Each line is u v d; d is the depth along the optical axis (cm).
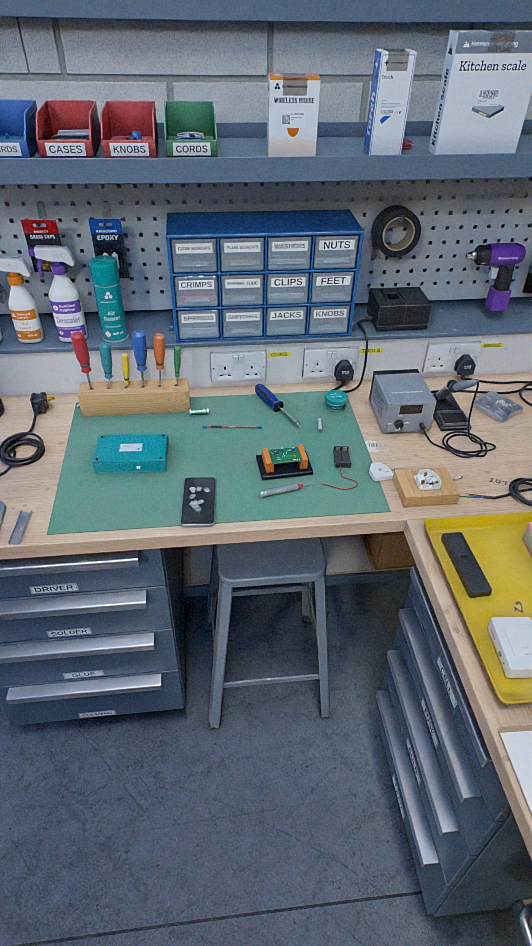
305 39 131.6
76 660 154.0
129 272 156.2
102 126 119.7
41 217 144.9
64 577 132.2
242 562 148.9
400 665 144.1
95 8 121.0
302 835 162.0
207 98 136.8
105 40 128.0
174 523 124.0
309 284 147.3
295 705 189.3
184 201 150.7
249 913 149.2
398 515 127.2
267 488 132.5
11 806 166.3
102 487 131.8
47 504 127.8
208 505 127.0
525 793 85.5
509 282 157.7
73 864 156.2
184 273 141.6
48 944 144.0
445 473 133.0
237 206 148.3
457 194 152.3
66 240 149.2
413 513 127.7
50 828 162.3
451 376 169.1
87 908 149.3
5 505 126.0
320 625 159.1
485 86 121.6
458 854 118.9
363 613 215.8
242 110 139.1
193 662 199.9
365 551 216.9
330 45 132.8
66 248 139.0
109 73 131.8
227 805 167.2
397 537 200.2
